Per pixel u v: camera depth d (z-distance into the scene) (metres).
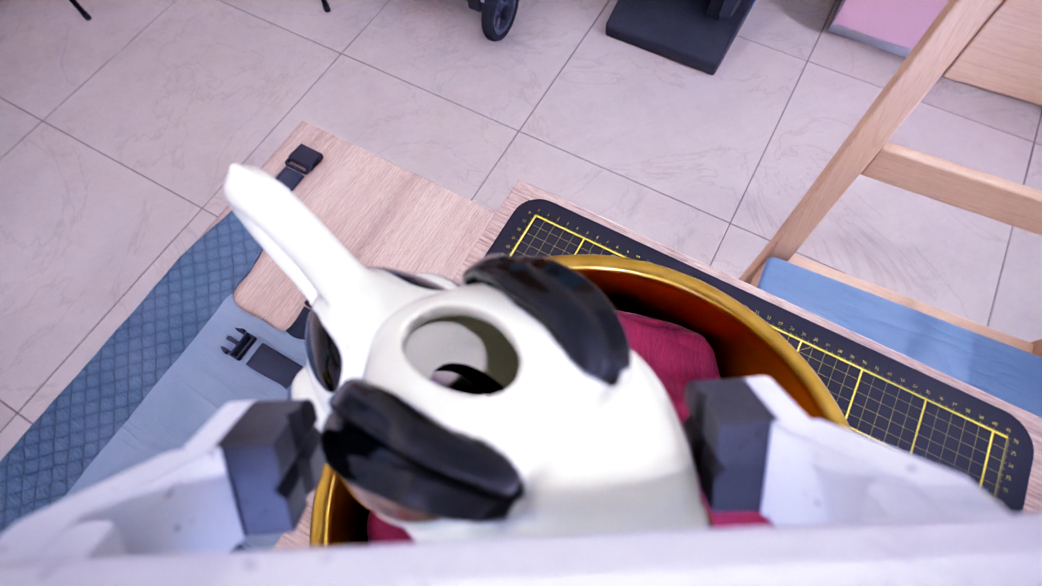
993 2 0.460
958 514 0.063
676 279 0.273
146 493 0.076
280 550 0.054
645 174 1.392
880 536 0.051
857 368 0.434
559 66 1.540
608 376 0.083
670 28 1.497
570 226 0.491
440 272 0.801
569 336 0.084
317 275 0.120
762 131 1.435
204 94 1.534
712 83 1.502
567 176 1.396
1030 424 0.416
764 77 1.505
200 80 1.555
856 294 0.764
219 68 1.571
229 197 0.124
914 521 0.053
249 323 0.771
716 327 0.286
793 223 0.738
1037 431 0.414
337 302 0.123
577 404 0.080
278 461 0.087
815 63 1.521
